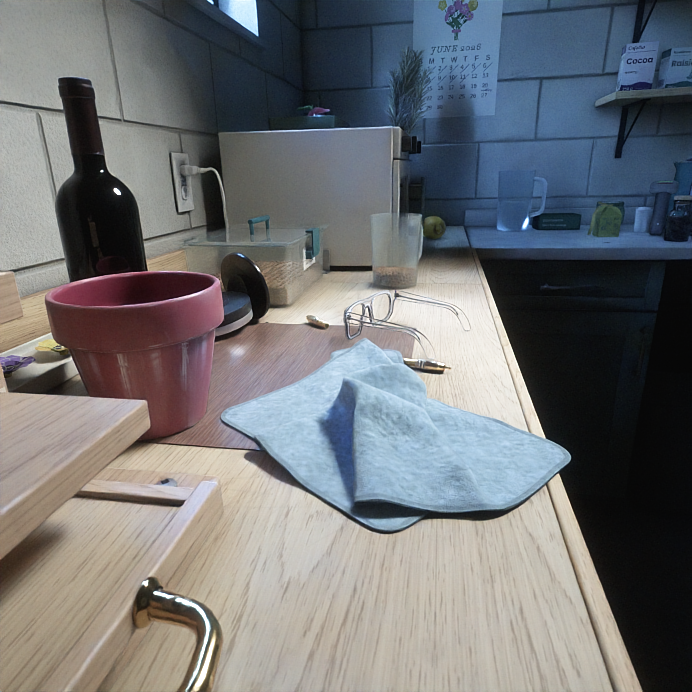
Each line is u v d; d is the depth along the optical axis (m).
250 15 1.496
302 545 0.325
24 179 0.691
